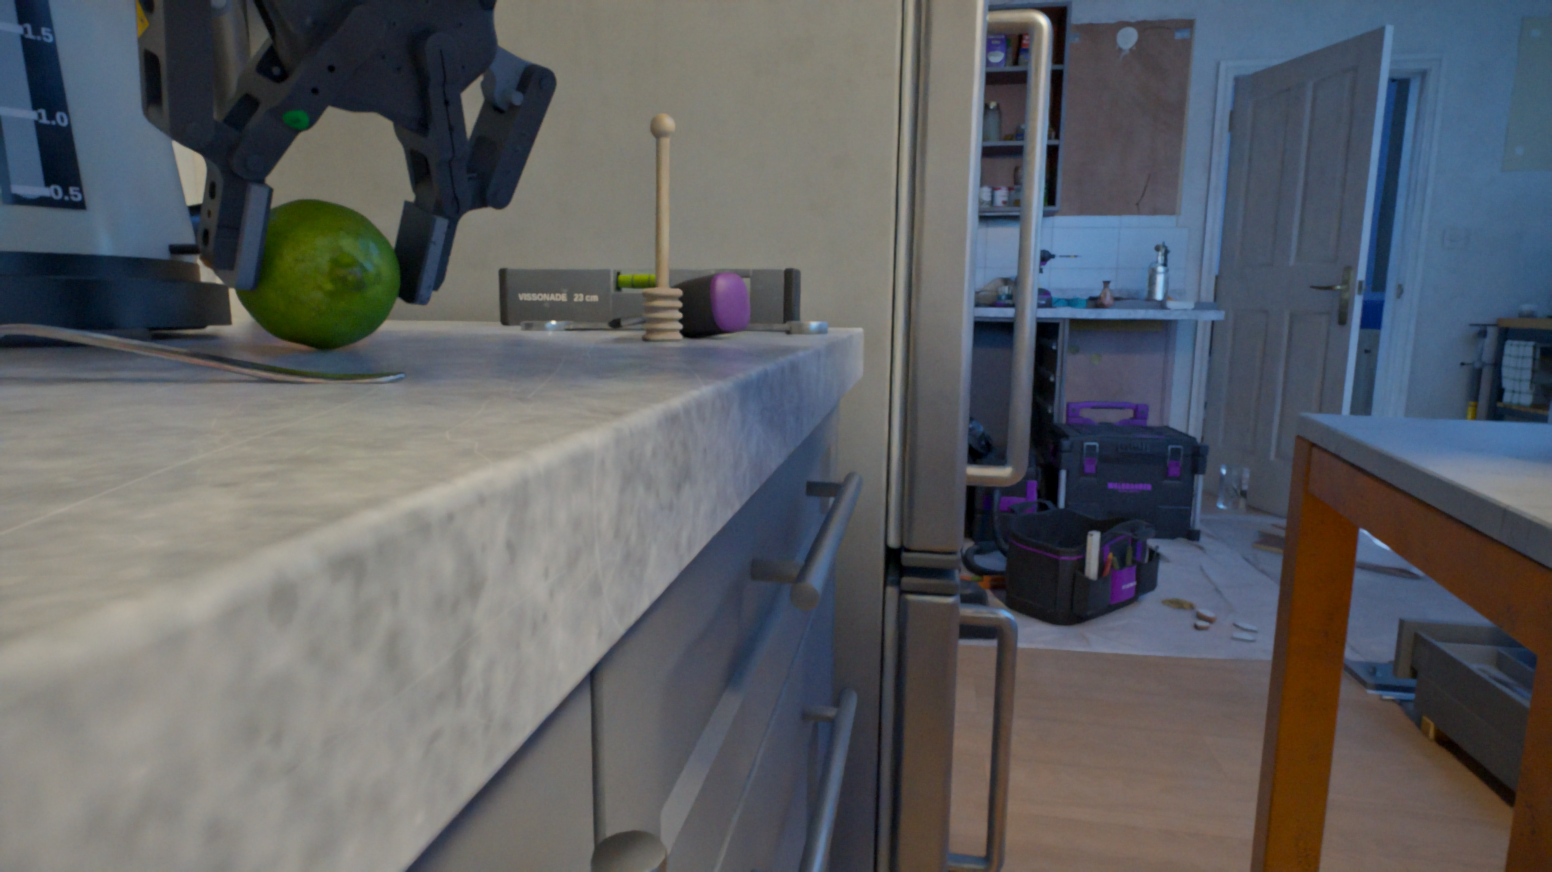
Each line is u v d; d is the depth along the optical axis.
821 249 0.708
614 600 0.145
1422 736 1.866
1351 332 3.395
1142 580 2.581
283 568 0.070
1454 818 1.568
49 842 0.051
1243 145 3.964
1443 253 3.963
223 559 0.067
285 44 0.271
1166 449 3.351
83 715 0.053
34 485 0.093
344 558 0.077
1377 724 1.918
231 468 0.103
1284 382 3.756
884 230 0.696
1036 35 0.689
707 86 0.705
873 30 0.675
